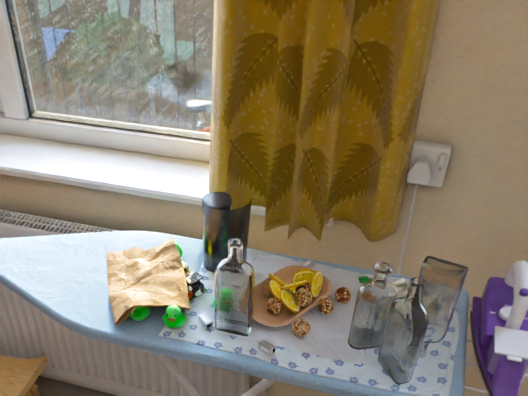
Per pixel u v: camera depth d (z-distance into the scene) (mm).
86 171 1735
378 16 1208
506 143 1316
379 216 1422
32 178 1757
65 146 1848
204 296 1360
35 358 2074
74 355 2139
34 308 2037
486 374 1173
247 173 1519
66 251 1499
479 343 1227
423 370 1183
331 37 1216
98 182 1693
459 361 1198
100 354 2088
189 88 1645
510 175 1356
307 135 1346
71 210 1841
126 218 1791
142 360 2027
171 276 1349
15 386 1983
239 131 1424
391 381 1165
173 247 1419
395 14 1182
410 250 1556
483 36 1203
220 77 1316
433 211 1469
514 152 1323
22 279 1426
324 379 1176
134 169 1735
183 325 1294
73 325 1317
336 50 1223
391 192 1385
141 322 1307
